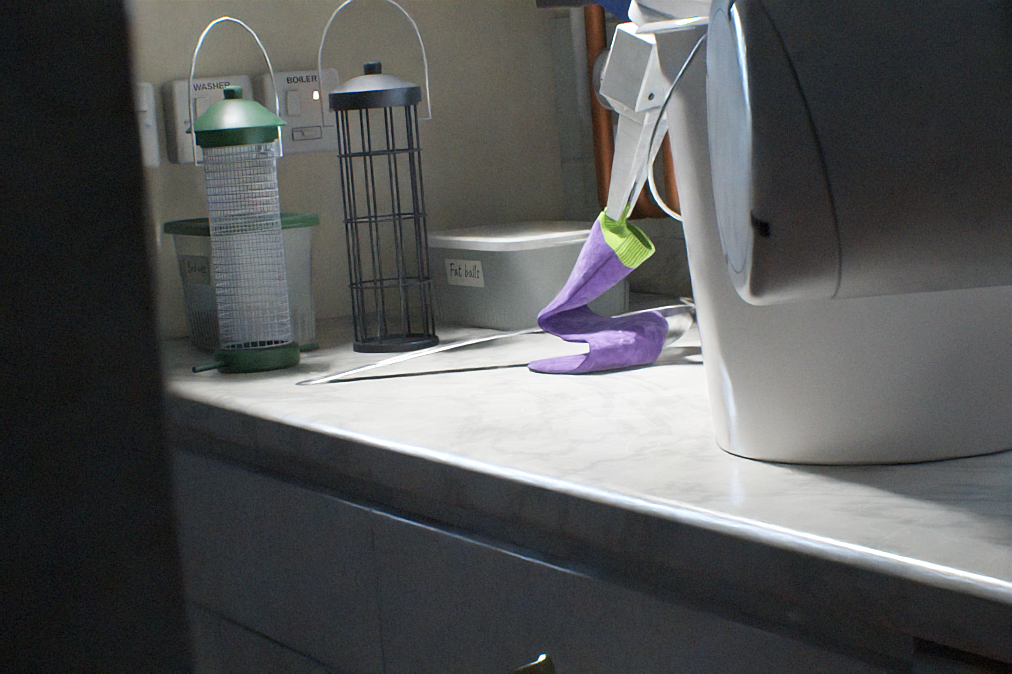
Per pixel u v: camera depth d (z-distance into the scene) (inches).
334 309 92.55
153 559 12.29
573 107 95.84
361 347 79.00
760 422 51.28
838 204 38.34
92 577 12.14
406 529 61.66
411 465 58.56
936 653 42.70
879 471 49.19
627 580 52.23
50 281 11.92
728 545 45.63
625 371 68.74
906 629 40.85
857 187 38.22
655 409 60.65
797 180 38.12
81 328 12.01
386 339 81.27
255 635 73.11
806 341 49.91
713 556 46.18
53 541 12.02
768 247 38.79
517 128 96.26
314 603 68.24
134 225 12.11
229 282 77.76
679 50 51.02
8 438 11.87
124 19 12.01
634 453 53.98
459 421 61.28
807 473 49.63
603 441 56.09
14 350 11.85
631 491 49.32
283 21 90.61
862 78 38.06
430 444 58.00
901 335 49.23
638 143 68.41
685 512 47.14
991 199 38.49
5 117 11.75
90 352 12.05
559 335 71.27
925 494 46.27
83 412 12.05
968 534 42.19
